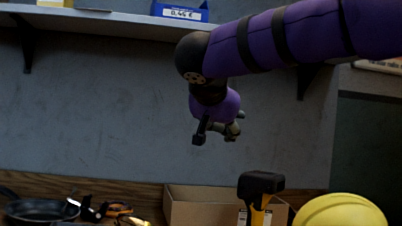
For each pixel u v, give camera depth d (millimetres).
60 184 1135
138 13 1181
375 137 1359
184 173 1213
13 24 1058
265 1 1258
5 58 1106
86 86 1154
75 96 1148
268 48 417
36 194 1121
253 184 878
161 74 1197
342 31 357
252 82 1251
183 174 1212
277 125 1269
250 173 890
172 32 1039
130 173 1182
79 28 1073
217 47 462
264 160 1262
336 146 1327
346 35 360
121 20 940
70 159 1147
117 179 1174
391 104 1372
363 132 1348
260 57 431
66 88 1143
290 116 1278
